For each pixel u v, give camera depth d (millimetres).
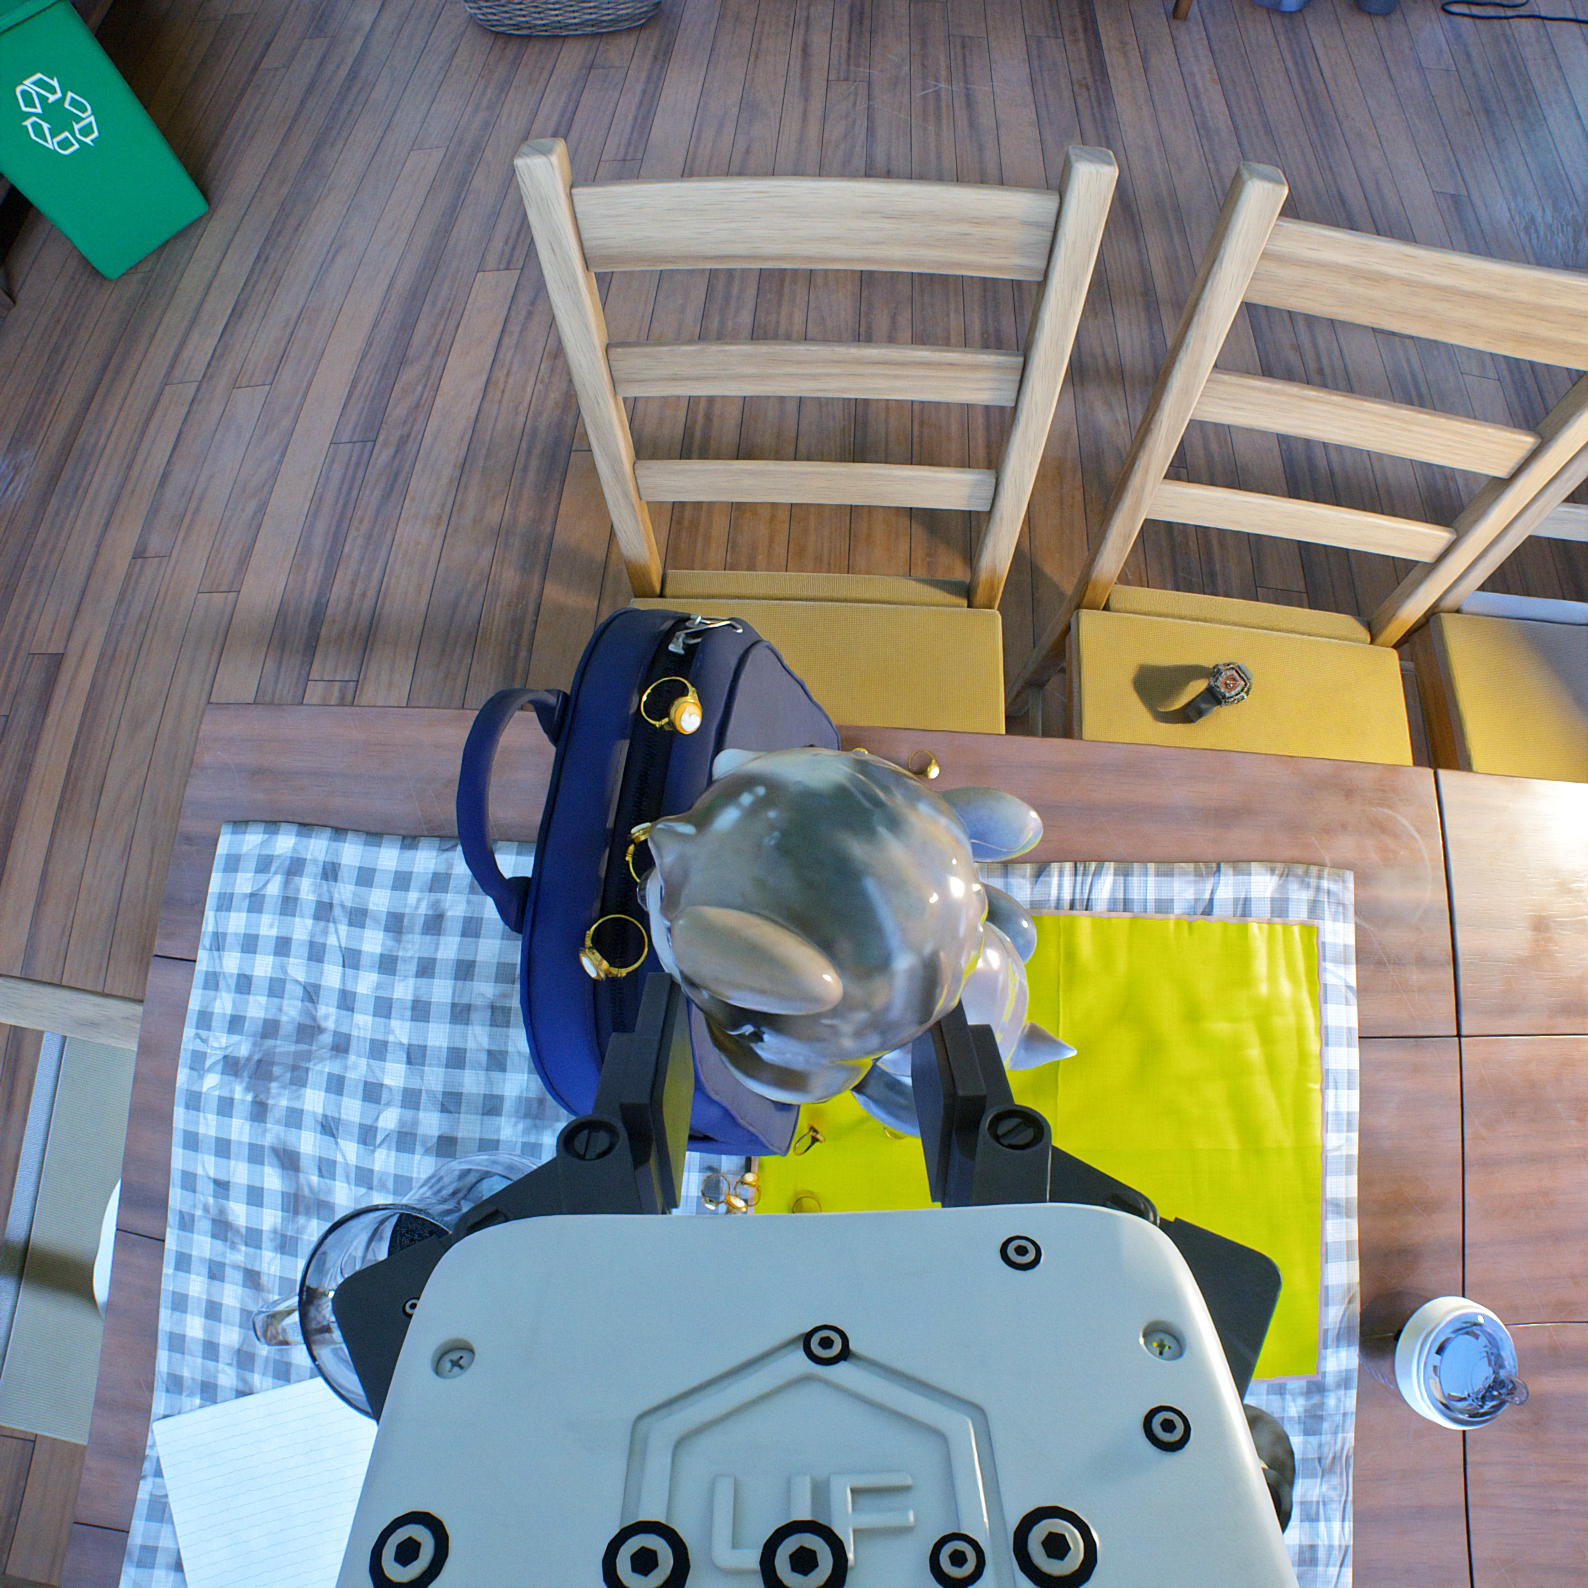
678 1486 76
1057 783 611
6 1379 770
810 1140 552
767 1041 140
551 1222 107
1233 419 714
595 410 740
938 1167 152
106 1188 825
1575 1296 503
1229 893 586
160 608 1537
